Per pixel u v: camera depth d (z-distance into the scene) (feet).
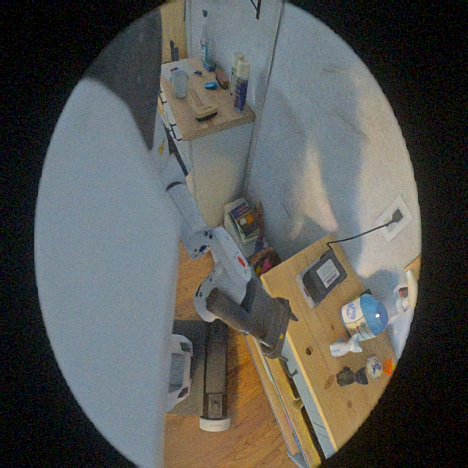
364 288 2.019
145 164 0.268
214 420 3.071
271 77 2.479
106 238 0.185
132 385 0.177
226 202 4.560
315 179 2.325
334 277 1.604
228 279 1.037
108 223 0.190
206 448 3.328
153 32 0.439
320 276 1.597
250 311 1.108
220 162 3.518
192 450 3.286
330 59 1.583
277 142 2.827
